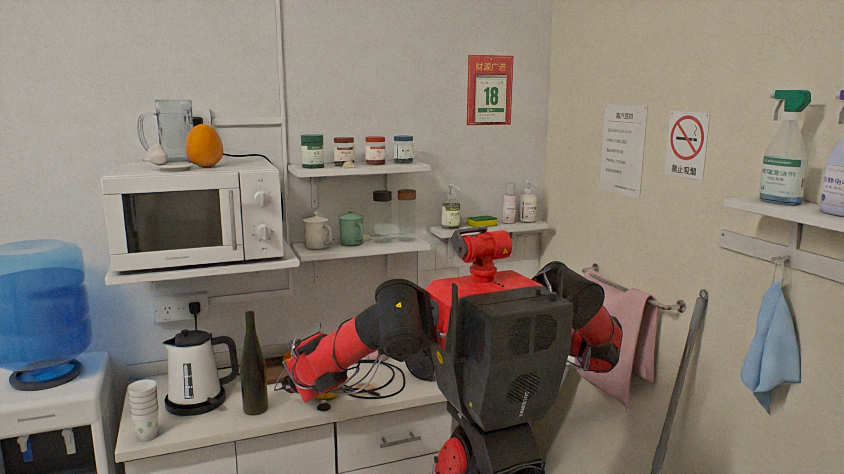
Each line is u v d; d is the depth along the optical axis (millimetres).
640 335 1974
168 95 1950
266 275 2185
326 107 2133
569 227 2364
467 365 1317
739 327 1651
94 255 1973
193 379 1848
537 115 2433
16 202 1865
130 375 2080
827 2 1360
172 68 1937
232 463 1822
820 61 1385
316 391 1443
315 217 2090
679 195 1818
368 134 2207
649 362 1946
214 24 1953
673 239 1854
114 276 1656
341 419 1880
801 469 1510
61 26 1810
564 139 2349
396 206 2304
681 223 1819
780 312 1479
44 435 1798
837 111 1280
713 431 1765
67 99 1854
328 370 1384
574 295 1401
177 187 1657
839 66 1346
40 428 1688
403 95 2222
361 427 1950
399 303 1290
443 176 2346
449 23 2225
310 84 2098
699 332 1786
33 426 1680
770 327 1501
